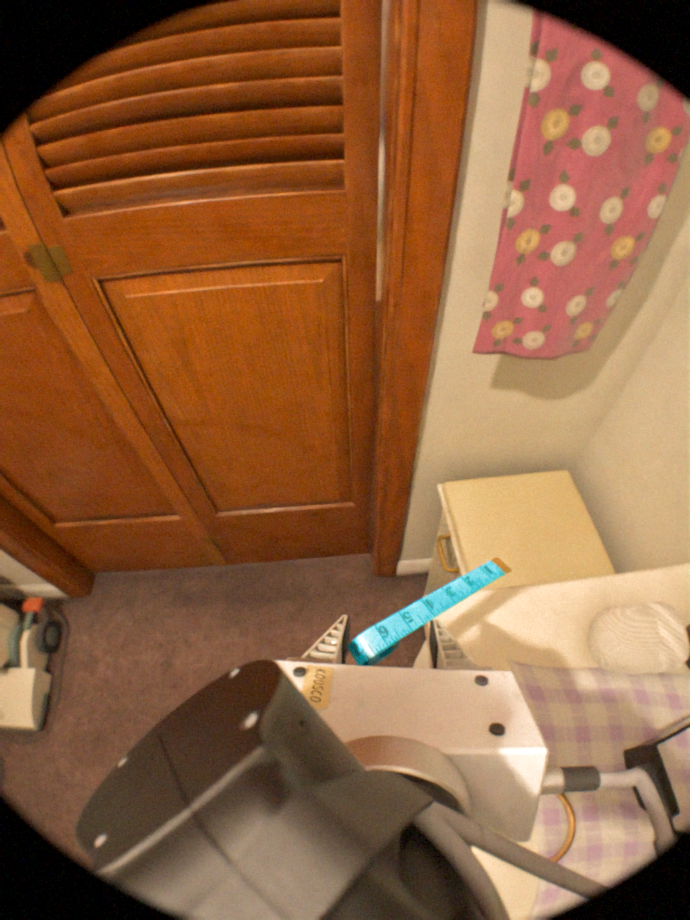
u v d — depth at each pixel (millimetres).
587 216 421
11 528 983
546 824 325
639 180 395
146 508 1056
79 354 666
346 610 1297
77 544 1175
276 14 359
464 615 441
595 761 354
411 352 637
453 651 231
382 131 474
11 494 954
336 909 52
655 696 385
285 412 827
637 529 754
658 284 585
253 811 57
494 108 399
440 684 181
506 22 329
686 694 384
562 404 786
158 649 1220
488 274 560
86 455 872
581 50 294
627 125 345
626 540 788
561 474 890
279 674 93
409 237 501
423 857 99
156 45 360
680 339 612
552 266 468
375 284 625
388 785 86
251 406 806
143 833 60
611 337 663
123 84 389
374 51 392
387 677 186
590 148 365
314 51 390
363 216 542
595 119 343
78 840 68
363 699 170
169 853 54
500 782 142
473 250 531
